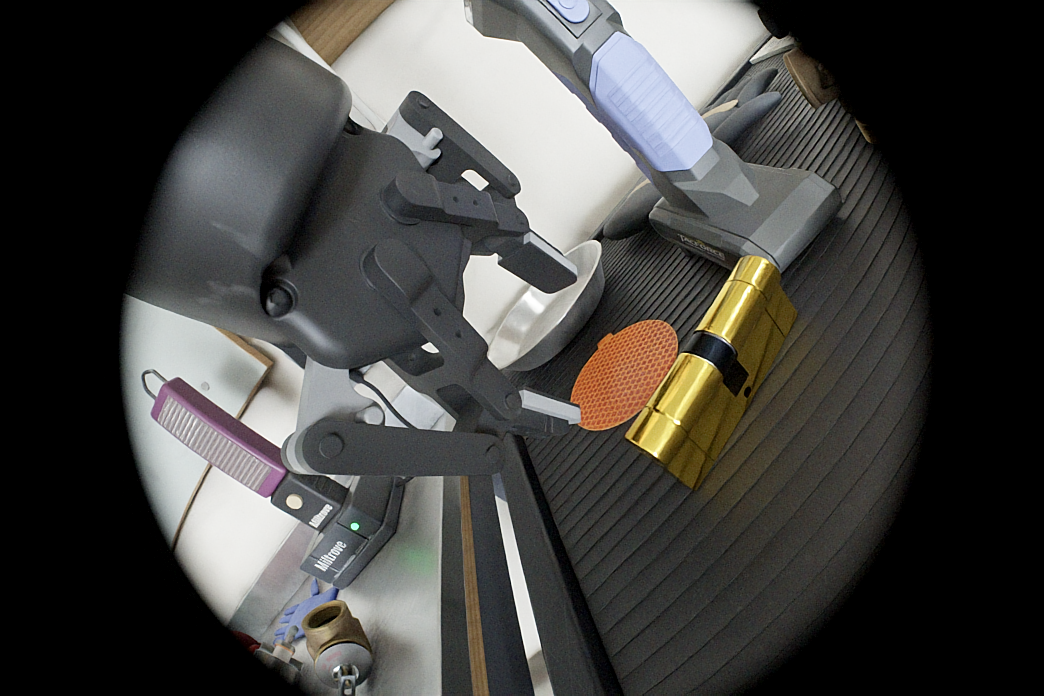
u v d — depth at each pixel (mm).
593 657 101
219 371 377
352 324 89
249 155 58
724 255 164
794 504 91
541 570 140
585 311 264
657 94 144
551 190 436
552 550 145
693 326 178
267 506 463
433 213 111
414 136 130
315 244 86
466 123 398
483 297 453
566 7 127
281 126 61
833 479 87
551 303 369
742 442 118
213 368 375
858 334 105
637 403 173
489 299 455
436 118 130
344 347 86
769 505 98
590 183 443
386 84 369
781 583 81
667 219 190
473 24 158
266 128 59
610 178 447
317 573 310
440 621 185
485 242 160
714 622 87
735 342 114
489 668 194
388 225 104
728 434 122
